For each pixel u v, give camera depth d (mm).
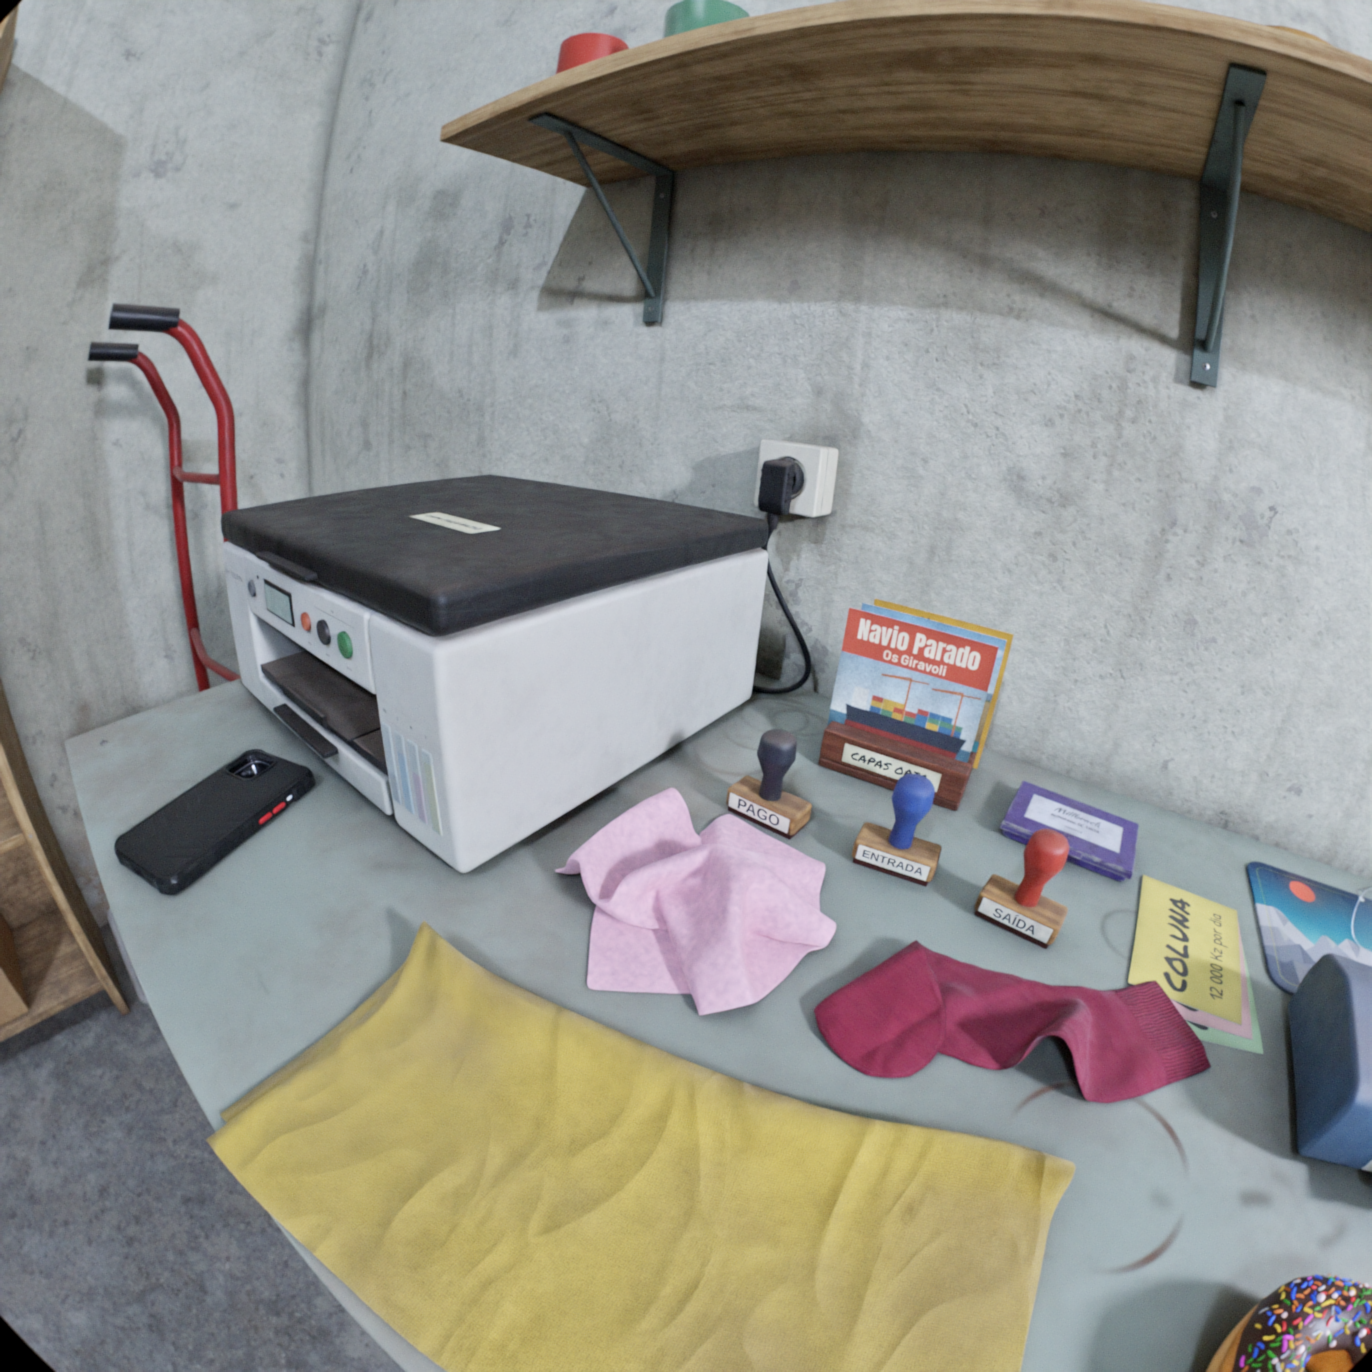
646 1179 202
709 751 530
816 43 293
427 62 719
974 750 494
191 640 927
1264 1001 268
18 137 386
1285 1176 159
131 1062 708
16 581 713
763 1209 192
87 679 882
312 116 858
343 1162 182
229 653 1158
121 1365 235
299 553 369
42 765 813
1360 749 366
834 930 334
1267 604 400
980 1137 198
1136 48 197
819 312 553
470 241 770
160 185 682
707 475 674
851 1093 248
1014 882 392
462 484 630
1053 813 447
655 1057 238
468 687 319
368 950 294
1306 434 343
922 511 558
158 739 436
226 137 739
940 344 502
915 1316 145
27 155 423
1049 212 407
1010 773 530
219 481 644
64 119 445
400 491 575
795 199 525
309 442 1175
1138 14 170
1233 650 427
